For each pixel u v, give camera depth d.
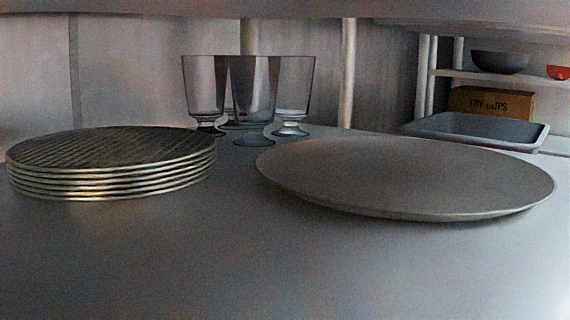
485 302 0.237
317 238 0.331
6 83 0.587
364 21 1.425
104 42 0.707
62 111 0.677
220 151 0.609
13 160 0.408
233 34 0.954
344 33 1.184
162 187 0.422
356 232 0.343
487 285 0.257
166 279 0.265
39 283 0.248
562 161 0.589
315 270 0.281
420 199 0.416
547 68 1.688
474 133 1.611
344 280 0.269
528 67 2.022
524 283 0.256
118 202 0.399
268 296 0.249
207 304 0.239
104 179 0.394
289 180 0.473
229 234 0.336
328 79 1.315
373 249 0.313
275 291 0.255
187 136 0.544
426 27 1.203
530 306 0.229
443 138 1.194
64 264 0.276
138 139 0.519
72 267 0.272
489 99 1.762
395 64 1.701
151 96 0.818
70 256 0.288
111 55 0.726
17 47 0.585
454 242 0.323
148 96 0.812
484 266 0.283
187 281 0.264
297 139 0.698
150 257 0.293
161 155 0.445
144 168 0.416
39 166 0.389
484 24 1.022
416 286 0.260
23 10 0.508
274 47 1.078
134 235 0.328
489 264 0.285
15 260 0.275
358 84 1.478
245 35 0.832
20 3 0.436
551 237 0.326
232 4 0.586
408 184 0.464
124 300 0.238
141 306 0.233
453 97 1.846
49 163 0.432
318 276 0.274
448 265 0.286
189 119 0.909
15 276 0.253
